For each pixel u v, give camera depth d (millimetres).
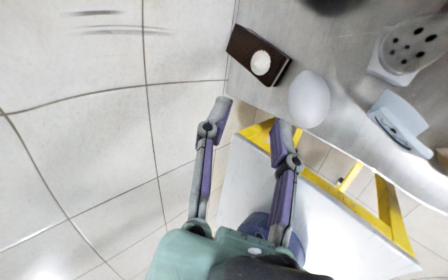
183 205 477
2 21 89
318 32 186
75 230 236
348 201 214
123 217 317
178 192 427
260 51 212
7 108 109
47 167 166
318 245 241
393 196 232
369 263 172
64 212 208
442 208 120
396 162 151
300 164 79
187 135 352
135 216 344
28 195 152
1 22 89
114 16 155
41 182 164
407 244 147
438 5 95
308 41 201
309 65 212
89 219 253
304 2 184
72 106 167
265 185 304
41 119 140
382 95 147
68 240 229
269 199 306
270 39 245
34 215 166
